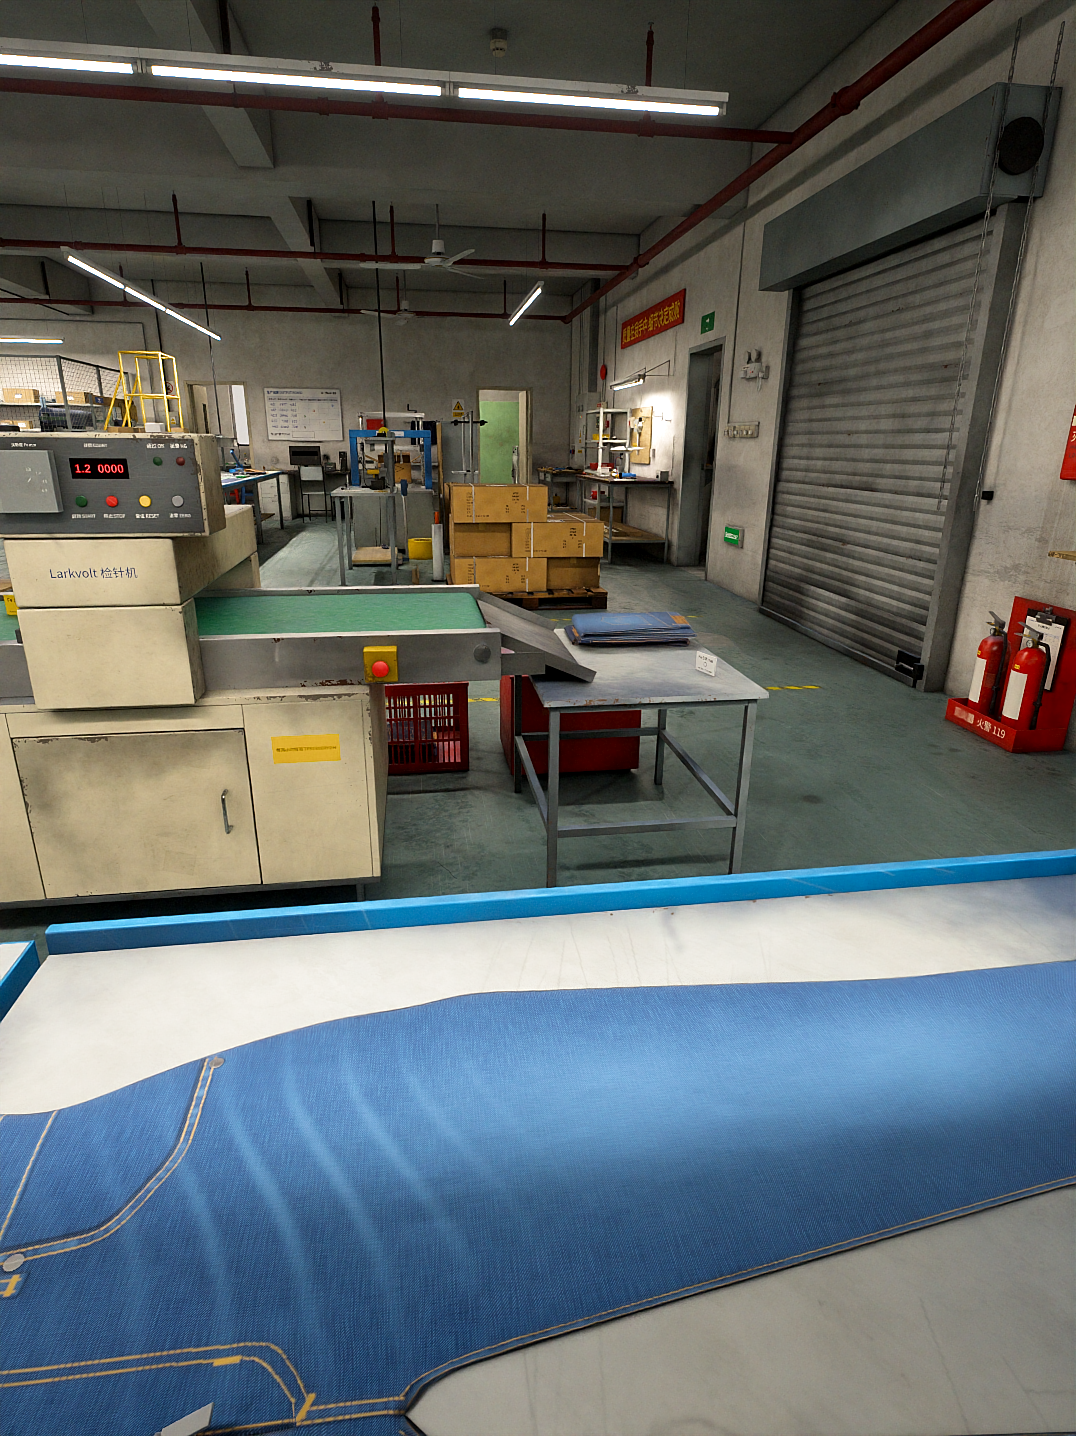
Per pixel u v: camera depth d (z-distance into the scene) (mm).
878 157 3992
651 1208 454
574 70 5082
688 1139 500
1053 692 3365
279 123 5596
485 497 5767
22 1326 390
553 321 12883
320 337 12451
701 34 4622
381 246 8709
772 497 5815
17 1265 417
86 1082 546
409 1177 472
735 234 6461
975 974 660
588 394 11159
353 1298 405
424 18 4474
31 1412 356
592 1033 588
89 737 1844
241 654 1897
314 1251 428
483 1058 564
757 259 6078
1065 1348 390
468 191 5903
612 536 8544
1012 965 678
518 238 8885
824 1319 402
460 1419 360
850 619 4798
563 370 13144
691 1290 413
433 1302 404
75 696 1763
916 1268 428
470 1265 422
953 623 4006
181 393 12410
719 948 697
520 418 14092
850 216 4262
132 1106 521
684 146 6021
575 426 12021
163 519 1662
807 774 3069
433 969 666
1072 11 3170
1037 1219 455
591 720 2963
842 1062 563
